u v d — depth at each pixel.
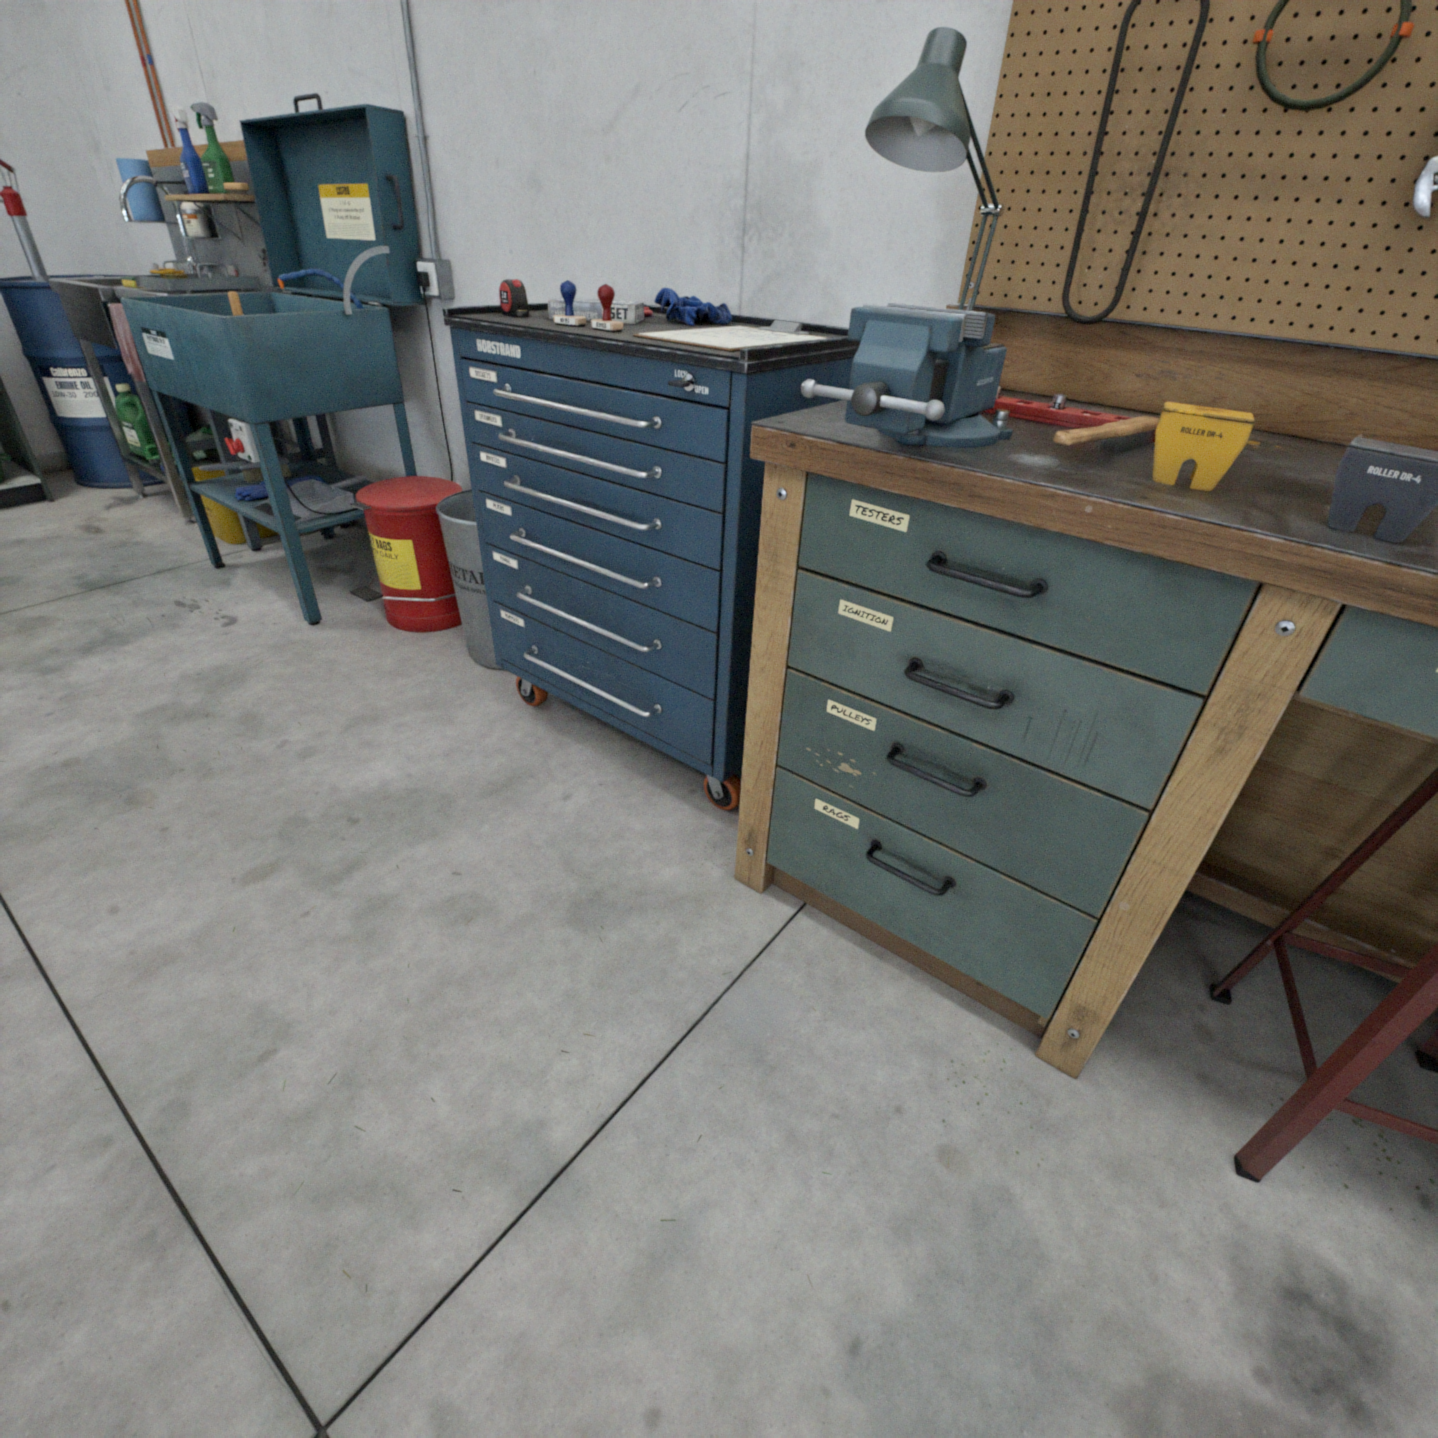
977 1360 0.856
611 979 1.287
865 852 1.239
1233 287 1.066
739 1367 0.843
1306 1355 0.866
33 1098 1.056
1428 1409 0.822
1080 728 0.917
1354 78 0.903
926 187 1.306
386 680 2.088
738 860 1.465
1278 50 0.934
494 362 1.441
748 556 1.303
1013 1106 1.123
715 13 1.397
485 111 1.830
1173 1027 1.250
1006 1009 1.243
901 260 1.384
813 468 0.969
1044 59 1.087
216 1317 0.854
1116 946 1.014
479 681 2.105
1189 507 0.751
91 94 3.063
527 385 1.407
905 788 1.129
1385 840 1.032
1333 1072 0.931
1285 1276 0.938
